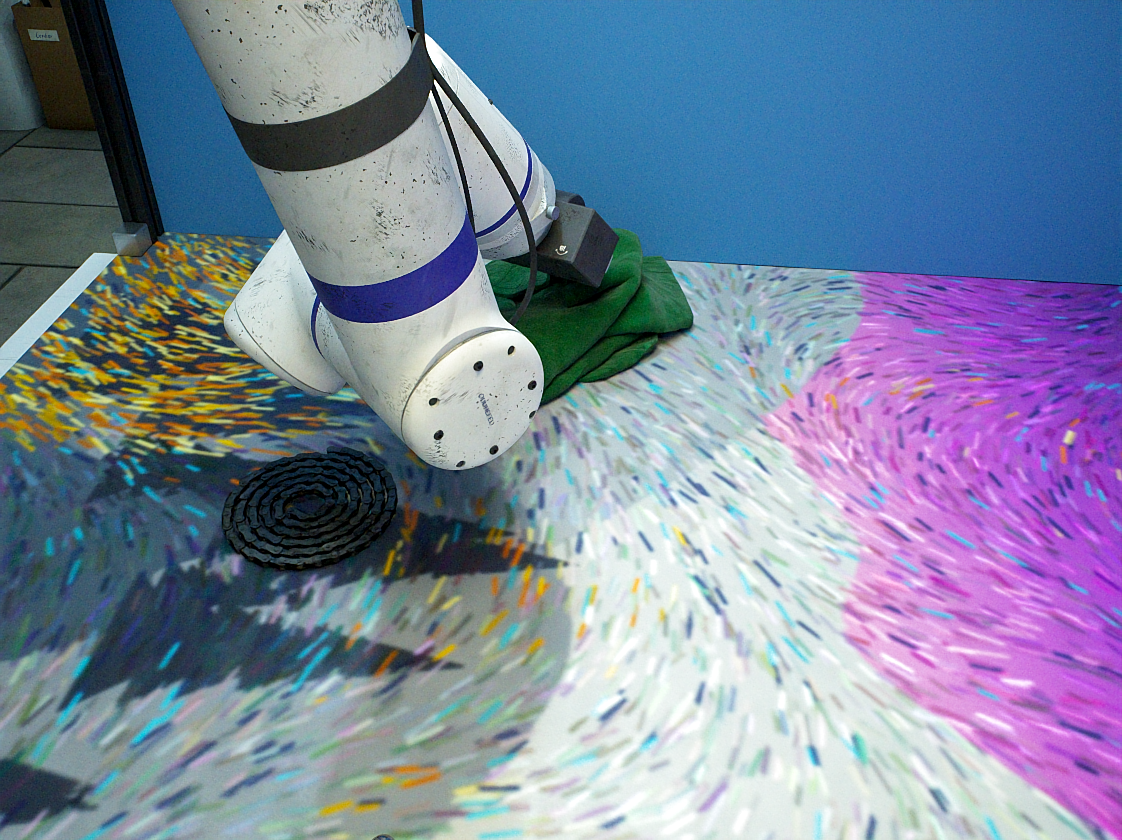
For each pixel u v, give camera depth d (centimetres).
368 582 71.0
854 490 79.5
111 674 64.3
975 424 86.6
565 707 62.8
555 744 60.6
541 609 69.2
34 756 59.5
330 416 86.3
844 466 81.9
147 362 92.5
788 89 96.9
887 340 97.2
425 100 50.1
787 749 60.6
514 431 63.1
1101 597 70.8
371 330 55.7
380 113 47.2
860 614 69.2
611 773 59.1
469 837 55.8
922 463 82.3
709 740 61.0
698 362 93.7
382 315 54.7
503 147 71.6
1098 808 57.8
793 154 100.8
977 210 102.7
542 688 63.9
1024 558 73.8
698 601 70.0
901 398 89.6
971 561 73.4
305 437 84.0
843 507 77.9
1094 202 101.0
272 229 111.6
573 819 56.7
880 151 99.8
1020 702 63.6
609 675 64.8
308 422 85.6
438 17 95.8
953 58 93.8
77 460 81.2
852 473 81.2
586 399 88.8
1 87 345.5
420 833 56.0
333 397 88.5
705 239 107.5
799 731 61.6
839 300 103.1
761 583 71.4
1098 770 59.8
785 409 88.0
